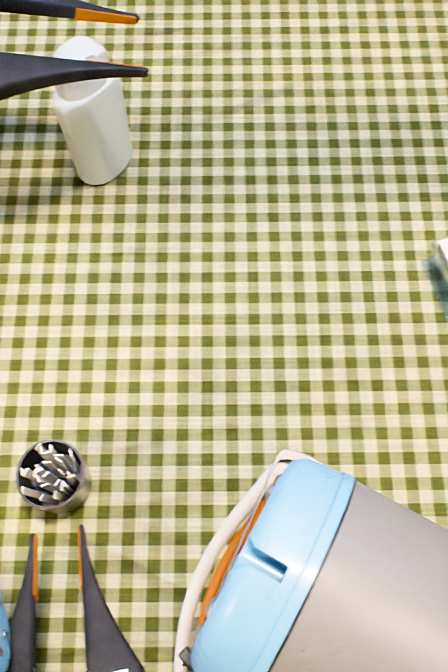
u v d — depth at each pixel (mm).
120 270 722
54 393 674
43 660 587
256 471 645
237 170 767
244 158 773
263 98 803
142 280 718
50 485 567
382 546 194
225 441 656
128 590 608
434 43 833
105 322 701
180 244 734
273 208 749
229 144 780
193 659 202
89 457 651
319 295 711
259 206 750
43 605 603
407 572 190
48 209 750
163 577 611
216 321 701
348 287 714
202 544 622
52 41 836
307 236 736
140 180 763
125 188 759
